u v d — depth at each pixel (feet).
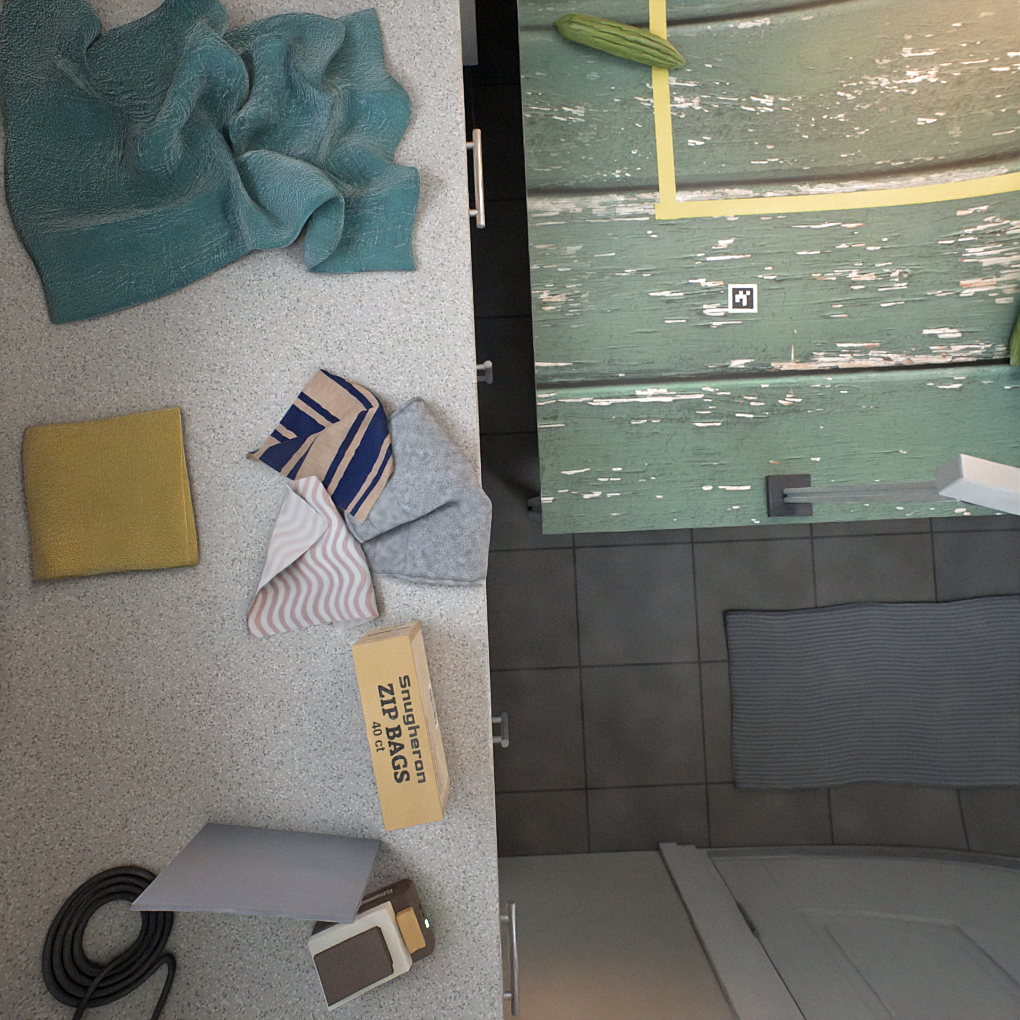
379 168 2.604
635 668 5.572
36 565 2.572
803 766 5.512
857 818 5.538
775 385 3.144
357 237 2.639
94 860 2.588
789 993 4.066
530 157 3.174
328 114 2.541
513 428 5.630
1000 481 1.753
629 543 5.602
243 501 2.628
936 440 3.137
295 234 2.491
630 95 3.183
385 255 2.639
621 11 3.195
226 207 2.629
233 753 2.600
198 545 2.623
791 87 3.185
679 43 3.191
